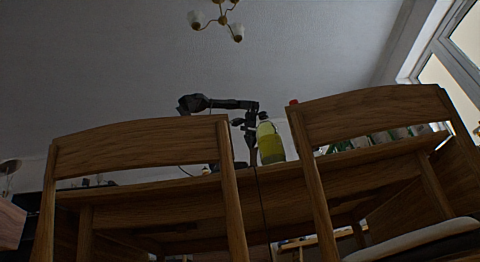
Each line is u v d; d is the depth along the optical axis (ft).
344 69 9.304
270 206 2.223
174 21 6.743
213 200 2.287
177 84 8.804
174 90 9.026
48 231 1.368
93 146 1.601
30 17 5.626
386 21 7.534
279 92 9.947
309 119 1.714
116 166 1.500
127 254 3.530
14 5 5.297
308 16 7.182
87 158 1.556
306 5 6.855
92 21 6.188
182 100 3.445
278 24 7.321
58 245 2.102
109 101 8.917
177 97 9.353
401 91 1.729
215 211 2.230
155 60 7.771
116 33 6.683
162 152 1.565
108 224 2.193
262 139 2.579
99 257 2.762
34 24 5.808
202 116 1.749
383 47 8.526
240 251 1.331
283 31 7.558
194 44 7.519
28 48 6.349
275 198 2.260
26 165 10.831
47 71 7.191
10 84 7.264
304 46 8.155
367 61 9.067
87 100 8.657
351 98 1.728
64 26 6.088
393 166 2.322
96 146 1.597
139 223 2.195
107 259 2.931
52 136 10.037
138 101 9.189
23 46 6.257
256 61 8.455
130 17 6.365
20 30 5.848
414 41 7.125
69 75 7.540
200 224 3.338
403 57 7.862
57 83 7.696
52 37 6.264
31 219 8.841
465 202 2.104
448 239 1.416
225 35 7.415
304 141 1.611
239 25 6.176
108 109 9.264
